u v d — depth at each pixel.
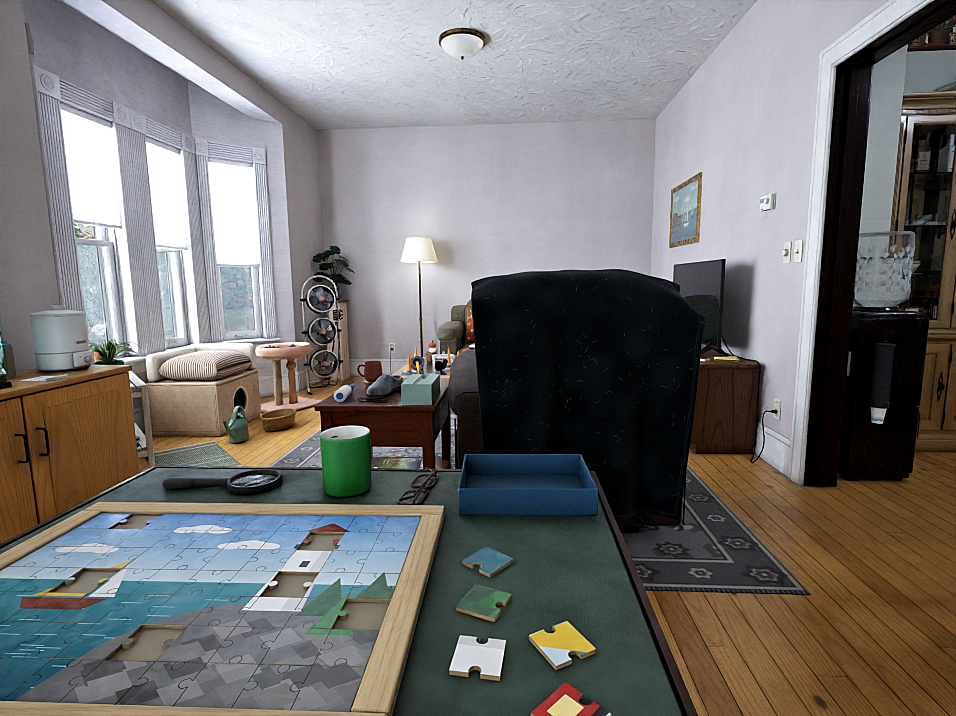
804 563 1.880
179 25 3.255
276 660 0.432
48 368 2.107
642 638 0.471
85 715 0.373
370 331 5.793
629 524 2.005
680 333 1.728
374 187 5.568
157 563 0.585
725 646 1.458
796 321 2.652
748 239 3.195
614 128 5.322
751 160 3.151
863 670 1.361
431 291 5.684
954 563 1.867
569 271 1.850
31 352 2.254
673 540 2.043
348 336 5.818
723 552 1.948
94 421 2.103
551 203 5.469
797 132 2.637
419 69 4.009
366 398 2.103
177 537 0.646
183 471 0.911
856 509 2.316
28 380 1.922
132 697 0.394
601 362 1.731
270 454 3.166
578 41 3.572
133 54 3.574
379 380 2.224
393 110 4.947
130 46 3.546
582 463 0.831
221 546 0.622
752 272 3.142
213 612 0.496
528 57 3.817
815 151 2.447
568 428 1.808
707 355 3.351
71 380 1.987
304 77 4.137
